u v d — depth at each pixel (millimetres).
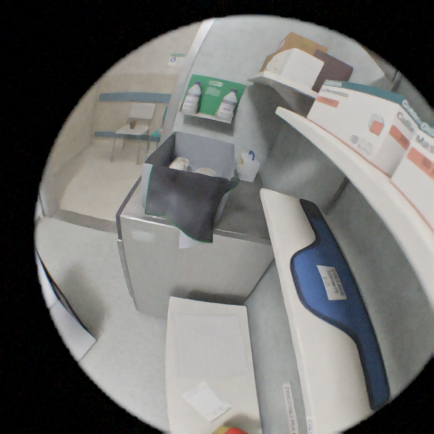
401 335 244
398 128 159
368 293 360
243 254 741
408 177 138
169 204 619
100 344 779
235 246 708
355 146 218
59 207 1261
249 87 847
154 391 737
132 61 1516
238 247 713
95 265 1144
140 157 2436
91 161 1971
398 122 153
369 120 190
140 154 2498
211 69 743
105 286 1082
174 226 621
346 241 464
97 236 1319
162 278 803
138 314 1073
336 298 313
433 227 110
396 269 305
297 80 385
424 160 117
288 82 371
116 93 1815
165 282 825
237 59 716
